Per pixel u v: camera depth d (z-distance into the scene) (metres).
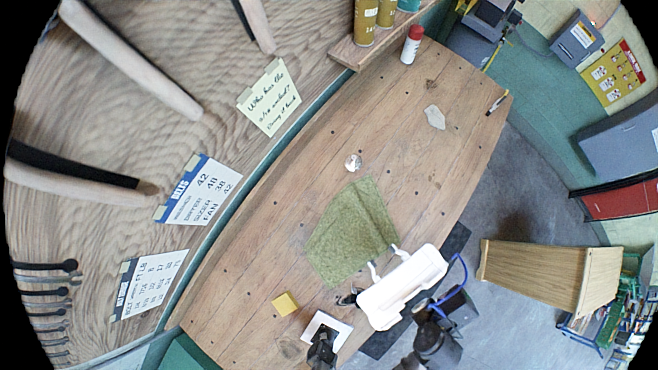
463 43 0.954
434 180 0.720
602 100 0.619
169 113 0.237
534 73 1.057
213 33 0.211
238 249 0.701
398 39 0.762
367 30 0.421
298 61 0.420
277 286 0.674
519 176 1.596
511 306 1.382
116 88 0.136
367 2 0.336
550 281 0.715
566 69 0.776
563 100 0.985
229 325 0.648
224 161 0.436
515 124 1.638
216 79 0.276
